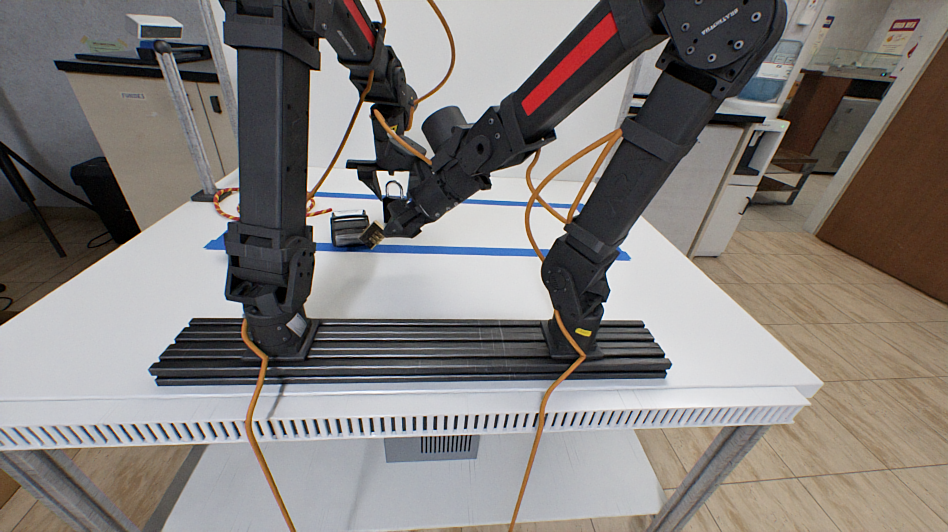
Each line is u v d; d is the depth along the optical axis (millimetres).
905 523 1065
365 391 439
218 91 1353
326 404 423
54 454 504
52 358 440
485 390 457
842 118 4205
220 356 427
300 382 436
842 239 2654
